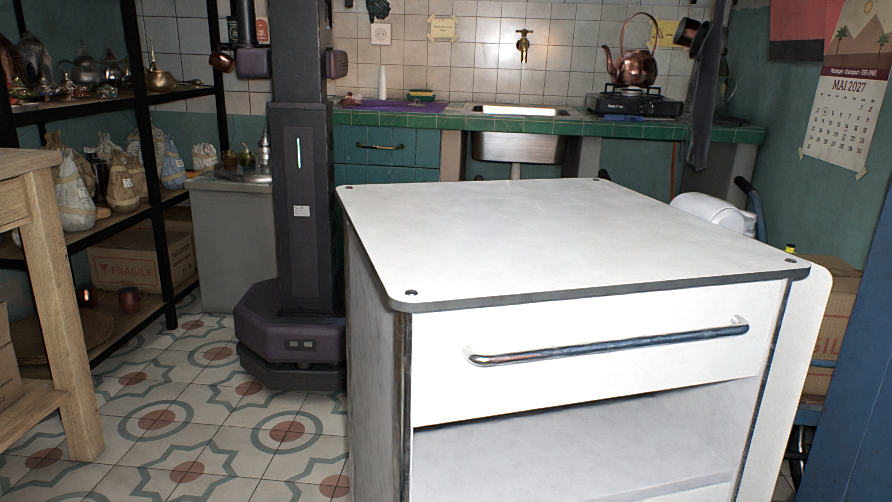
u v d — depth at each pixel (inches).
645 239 26.14
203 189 87.07
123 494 56.55
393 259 22.56
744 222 30.30
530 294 19.96
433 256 23.04
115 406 69.93
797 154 67.46
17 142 57.21
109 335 75.63
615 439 29.42
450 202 31.19
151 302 86.79
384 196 31.93
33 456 61.20
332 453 63.26
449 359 20.93
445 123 78.55
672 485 26.74
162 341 85.30
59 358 56.54
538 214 29.51
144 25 99.06
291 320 71.09
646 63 81.14
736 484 27.68
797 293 28.21
